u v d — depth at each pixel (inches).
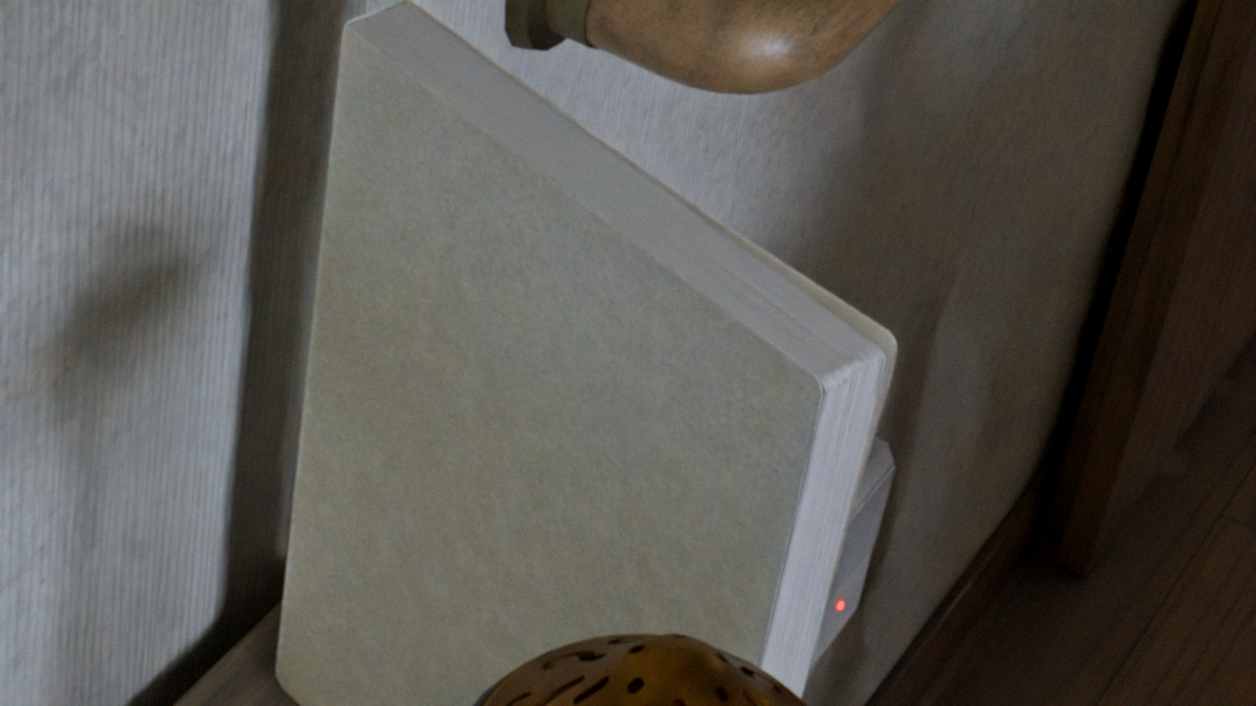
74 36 25.26
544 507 27.57
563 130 26.53
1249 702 69.17
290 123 29.42
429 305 27.72
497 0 32.60
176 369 29.35
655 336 25.68
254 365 30.87
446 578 29.02
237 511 31.92
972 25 49.94
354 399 29.07
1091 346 70.16
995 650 69.01
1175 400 72.36
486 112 26.53
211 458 30.84
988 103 52.90
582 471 27.00
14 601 28.31
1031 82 55.04
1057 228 61.88
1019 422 66.31
